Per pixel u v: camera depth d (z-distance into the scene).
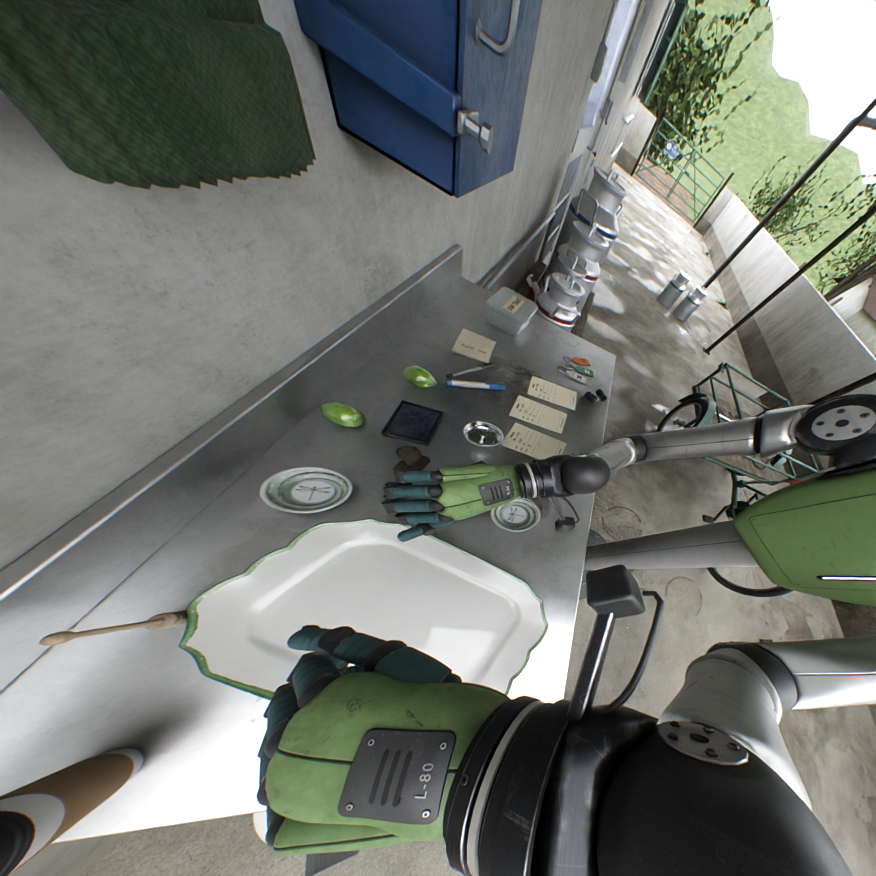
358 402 0.460
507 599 0.422
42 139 0.152
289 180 0.275
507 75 0.329
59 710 0.228
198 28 0.147
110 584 0.262
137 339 0.221
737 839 0.065
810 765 1.516
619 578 0.121
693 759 0.083
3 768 0.209
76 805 0.184
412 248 0.514
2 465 0.186
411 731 0.108
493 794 0.087
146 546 0.278
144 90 0.139
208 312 0.258
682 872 0.062
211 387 0.288
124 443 0.241
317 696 0.119
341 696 0.118
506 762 0.093
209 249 0.239
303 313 0.354
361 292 0.437
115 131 0.139
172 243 0.217
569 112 1.127
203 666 0.259
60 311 0.181
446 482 0.249
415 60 0.252
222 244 0.246
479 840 0.082
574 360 0.805
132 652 0.256
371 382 0.487
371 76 0.253
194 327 0.253
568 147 1.379
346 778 0.101
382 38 0.239
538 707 0.117
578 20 0.805
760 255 5.466
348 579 0.347
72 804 0.183
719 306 5.487
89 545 0.234
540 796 0.082
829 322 3.487
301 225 0.305
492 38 0.252
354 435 0.433
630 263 4.132
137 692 0.248
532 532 0.497
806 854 0.064
